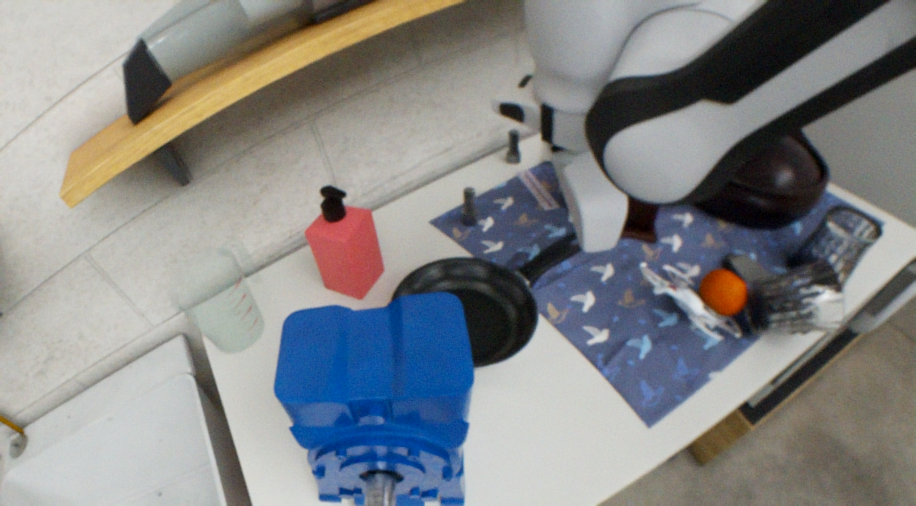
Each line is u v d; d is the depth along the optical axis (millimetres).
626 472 280
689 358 269
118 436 875
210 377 966
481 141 561
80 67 426
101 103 471
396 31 416
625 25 114
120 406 814
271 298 688
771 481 489
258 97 494
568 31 142
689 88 81
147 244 667
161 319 804
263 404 585
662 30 92
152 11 382
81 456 911
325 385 281
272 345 633
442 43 425
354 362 284
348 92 494
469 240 523
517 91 247
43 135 489
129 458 942
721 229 272
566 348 374
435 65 455
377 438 288
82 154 457
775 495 469
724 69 60
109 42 406
